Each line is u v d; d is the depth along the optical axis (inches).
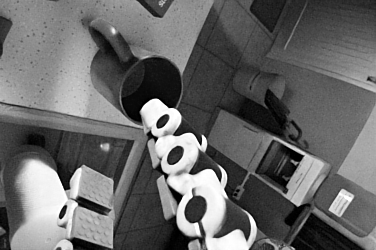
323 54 66.36
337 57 63.72
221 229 2.27
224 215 2.27
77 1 9.04
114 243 72.91
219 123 71.40
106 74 9.40
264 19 68.73
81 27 9.69
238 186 79.91
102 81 9.75
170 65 10.01
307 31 70.06
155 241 88.68
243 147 64.95
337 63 63.64
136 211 72.70
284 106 58.25
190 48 14.26
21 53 8.56
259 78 66.09
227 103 77.18
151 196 74.09
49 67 9.60
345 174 59.58
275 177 63.01
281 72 74.47
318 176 53.12
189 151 2.94
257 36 70.91
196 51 58.34
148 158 65.18
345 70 61.60
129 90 12.74
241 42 67.54
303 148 56.91
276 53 76.27
